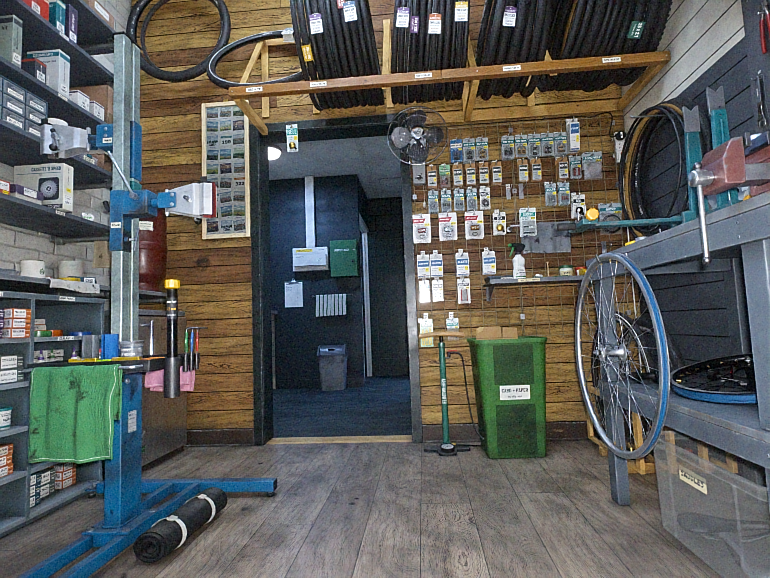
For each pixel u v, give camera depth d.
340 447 2.619
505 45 2.223
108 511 1.481
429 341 2.590
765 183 0.917
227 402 2.784
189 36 3.004
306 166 5.086
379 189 6.056
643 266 1.352
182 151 2.943
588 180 2.710
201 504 1.612
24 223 2.046
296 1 2.203
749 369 1.290
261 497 1.887
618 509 1.634
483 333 2.602
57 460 1.164
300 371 5.279
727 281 1.741
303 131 2.897
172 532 1.416
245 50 2.962
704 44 1.949
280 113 2.907
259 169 2.888
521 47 2.230
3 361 1.644
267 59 2.929
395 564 1.319
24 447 1.704
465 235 2.745
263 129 2.794
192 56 2.990
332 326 5.290
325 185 5.435
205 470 2.285
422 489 1.906
